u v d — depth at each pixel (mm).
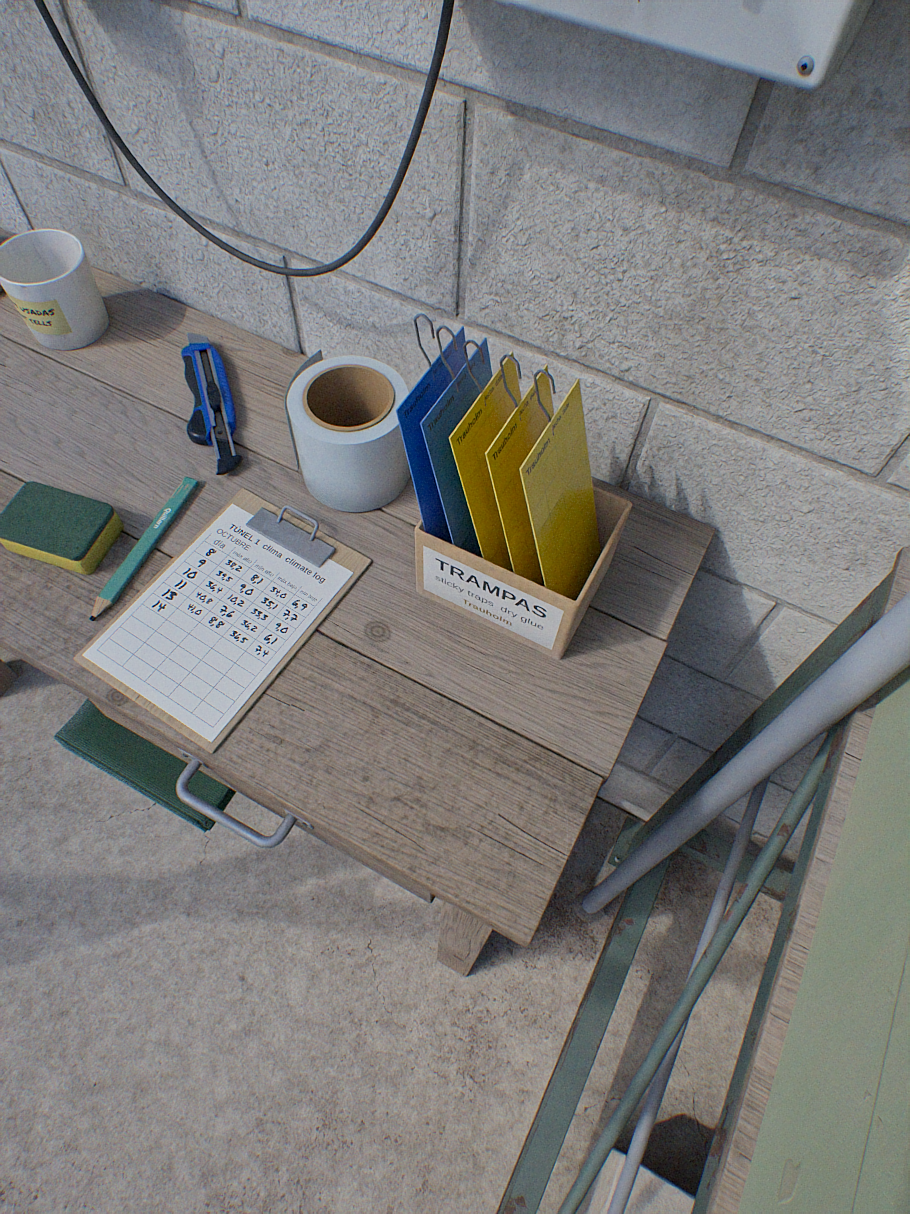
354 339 819
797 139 475
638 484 779
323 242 733
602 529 694
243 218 760
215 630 685
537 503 557
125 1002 1316
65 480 772
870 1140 311
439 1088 1266
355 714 655
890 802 459
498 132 564
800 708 577
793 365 595
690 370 644
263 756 634
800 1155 373
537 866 596
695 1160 1227
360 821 610
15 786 1497
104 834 1456
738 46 380
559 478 580
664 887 1436
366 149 631
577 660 687
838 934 444
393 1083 1268
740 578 815
